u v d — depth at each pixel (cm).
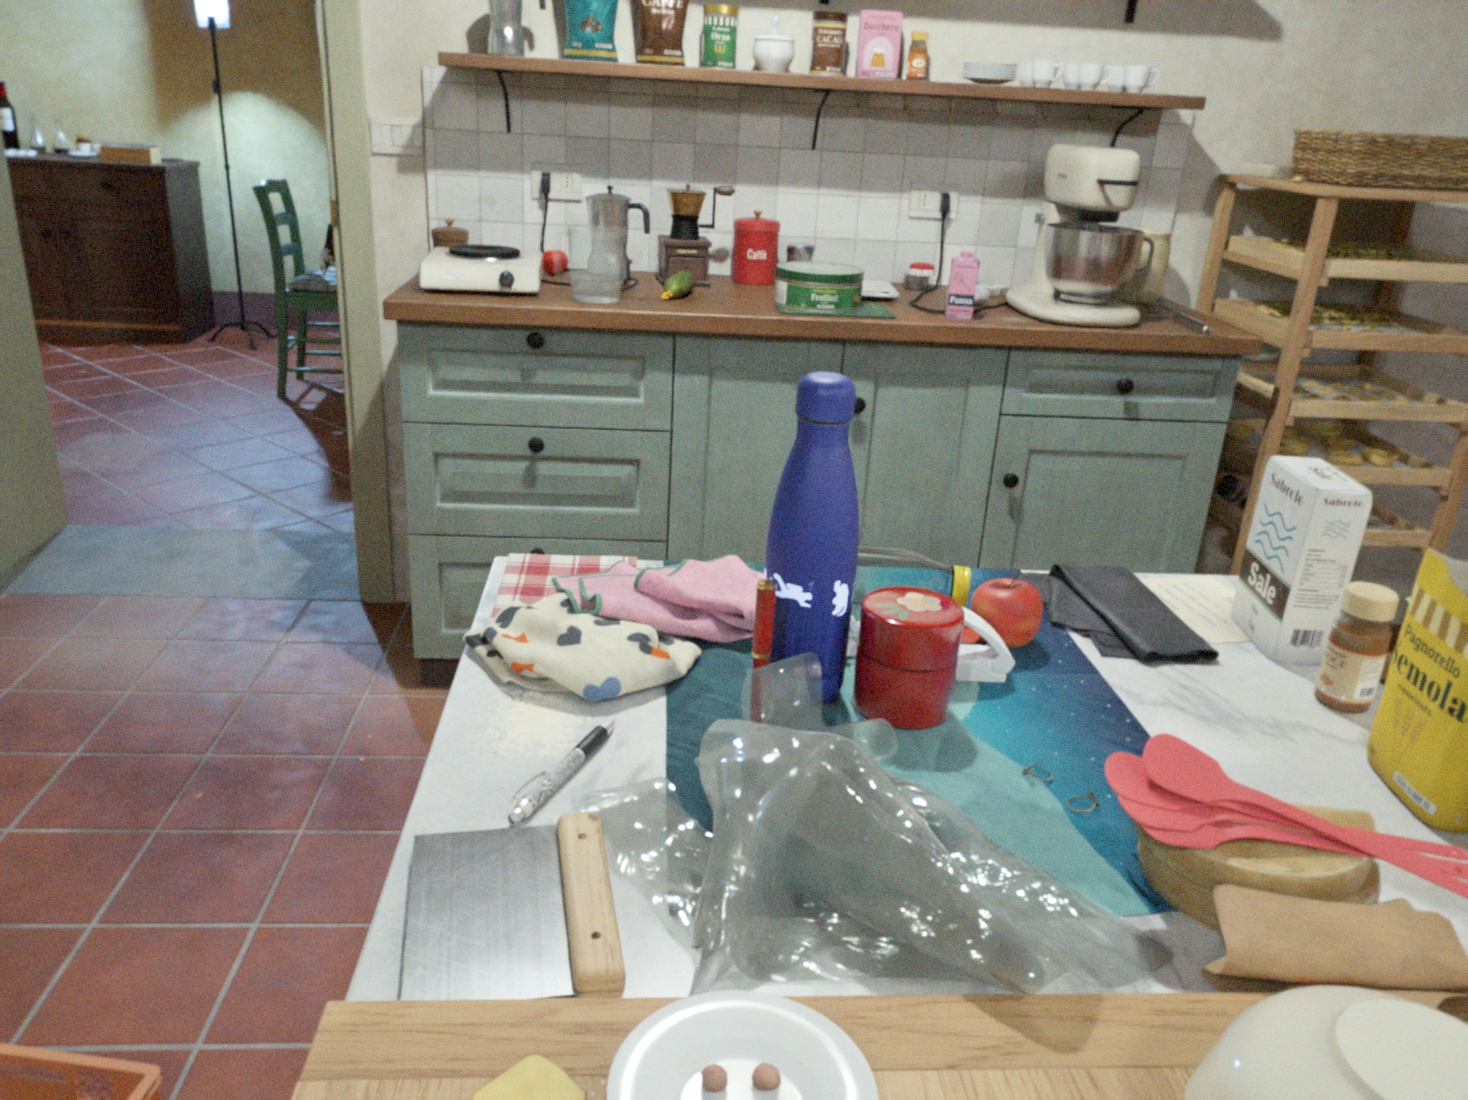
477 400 237.6
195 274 585.8
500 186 269.5
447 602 254.7
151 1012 170.6
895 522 253.7
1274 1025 51.7
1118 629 105.0
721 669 96.4
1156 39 267.9
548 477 244.8
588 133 266.4
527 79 261.4
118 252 558.2
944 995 59.2
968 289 235.8
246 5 562.3
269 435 441.0
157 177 546.7
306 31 568.1
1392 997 53.6
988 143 272.8
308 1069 52.7
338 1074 52.5
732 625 100.8
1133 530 258.0
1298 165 259.3
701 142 268.7
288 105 579.8
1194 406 247.9
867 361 239.7
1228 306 278.6
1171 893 70.1
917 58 258.8
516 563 114.8
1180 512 256.9
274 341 593.2
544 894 66.9
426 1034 55.0
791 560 85.9
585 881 66.6
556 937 63.6
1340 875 65.8
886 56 258.6
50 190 546.1
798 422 84.8
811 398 82.8
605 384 238.2
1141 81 253.9
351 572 324.0
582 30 249.6
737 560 116.5
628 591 104.4
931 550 256.9
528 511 247.3
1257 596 106.6
